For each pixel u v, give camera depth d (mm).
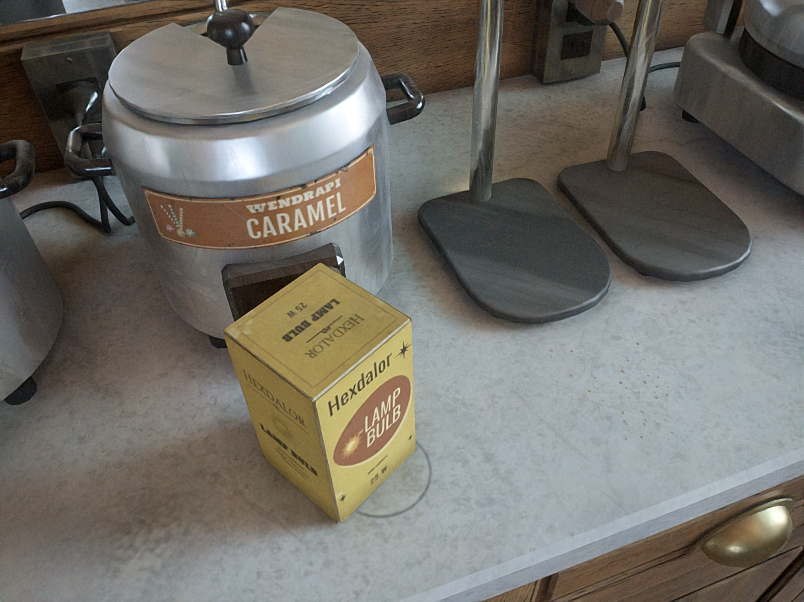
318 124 352
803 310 472
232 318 422
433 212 545
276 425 340
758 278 497
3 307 392
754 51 559
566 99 705
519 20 695
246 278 379
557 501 371
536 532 359
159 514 372
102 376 447
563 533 358
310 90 348
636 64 512
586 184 567
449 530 361
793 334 456
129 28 573
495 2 438
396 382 336
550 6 663
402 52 675
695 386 426
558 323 470
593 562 449
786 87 534
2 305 391
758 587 703
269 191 355
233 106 338
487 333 465
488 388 430
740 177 593
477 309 482
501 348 455
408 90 429
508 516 366
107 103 367
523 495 375
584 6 335
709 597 650
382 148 407
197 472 392
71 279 520
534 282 481
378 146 400
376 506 373
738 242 507
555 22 674
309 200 368
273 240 376
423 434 406
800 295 483
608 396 423
